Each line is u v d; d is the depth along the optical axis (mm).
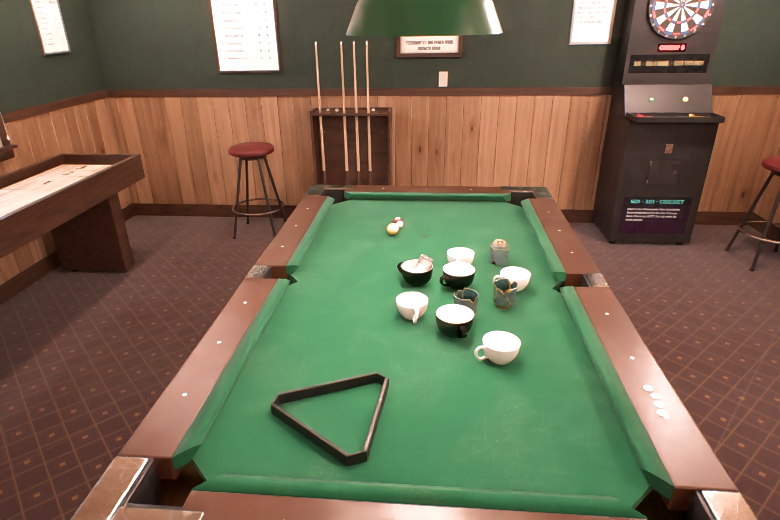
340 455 1221
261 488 1117
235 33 4285
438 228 2564
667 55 3894
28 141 3724
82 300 3548
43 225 2950
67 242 3817
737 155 4358
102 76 4535
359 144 4563
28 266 3749
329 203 2807
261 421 1360
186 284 3737
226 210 4966
